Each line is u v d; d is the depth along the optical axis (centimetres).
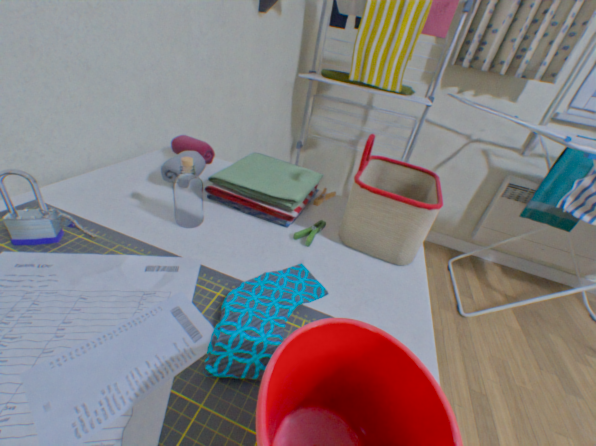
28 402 19.2
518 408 104.1
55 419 18.6
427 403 16.0
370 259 40.9
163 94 61.0
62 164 45.6
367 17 97.7
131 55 51.1
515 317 146.4
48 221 31.0
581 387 116.8
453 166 171.8
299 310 30.3
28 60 37.4
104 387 20.7
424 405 16.2
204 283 31.2
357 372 19.8
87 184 44.8
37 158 41.9
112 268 30.6
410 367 17.3
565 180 127.9
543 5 118.4
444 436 14.4
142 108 56.9
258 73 98.5
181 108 67.6
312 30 136.7
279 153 147.0
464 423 96.1
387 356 18.3
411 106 164.3
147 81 56.1
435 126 165.0
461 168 170.8
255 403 21.8
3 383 19.9
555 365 124.2
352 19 154.3
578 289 113.6
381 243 39.6
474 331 133.0
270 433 18.0
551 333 141.0
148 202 43.5
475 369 115.2
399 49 99.0
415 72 156.1
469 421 97.0
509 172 163.5
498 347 127.3
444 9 98.2
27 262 29.4
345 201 56.2
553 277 181.5
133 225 38.0
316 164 200.4
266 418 13.1
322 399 21.6
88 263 30.6
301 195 44.0
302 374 19.4
